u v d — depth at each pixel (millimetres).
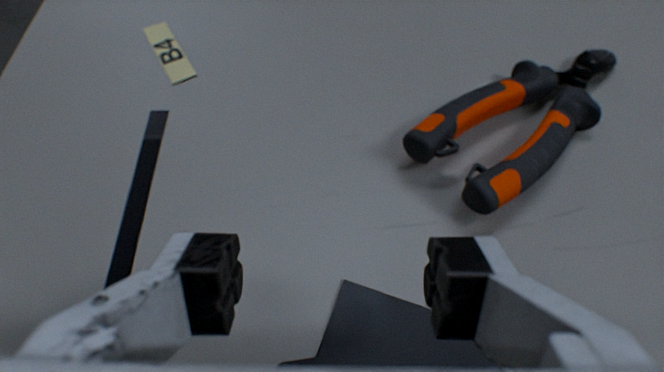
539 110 275
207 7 332
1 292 206
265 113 271
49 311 201
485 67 297
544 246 222
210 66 295
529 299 74
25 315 200
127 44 308
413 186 242
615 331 66
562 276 213
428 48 307
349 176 246
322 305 205
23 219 228
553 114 244
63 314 69
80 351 62
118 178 243
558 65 300
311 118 269
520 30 320
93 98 278
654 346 195
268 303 205
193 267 84
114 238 223
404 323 198
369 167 249
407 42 311
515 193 213
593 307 205
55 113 271
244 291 208
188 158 252
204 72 292
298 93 281
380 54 303
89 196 237
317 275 213
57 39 311
